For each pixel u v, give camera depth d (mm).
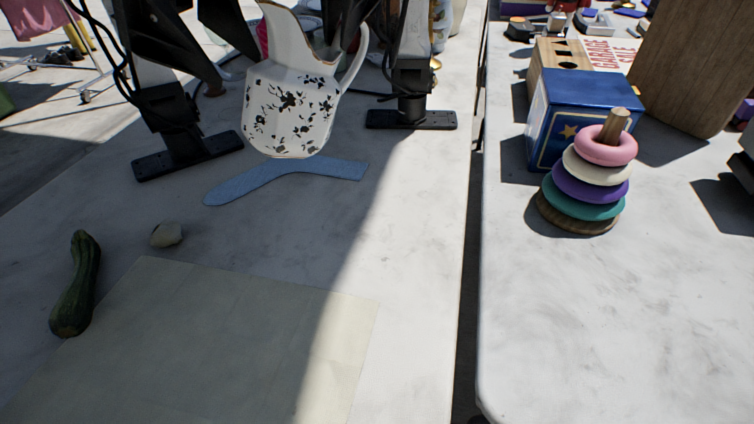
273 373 411
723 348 428
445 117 803
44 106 2453
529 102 857
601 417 376
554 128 607
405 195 631
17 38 2200
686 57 720
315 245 550
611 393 393
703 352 425
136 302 480
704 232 562
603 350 428
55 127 2252
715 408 381
